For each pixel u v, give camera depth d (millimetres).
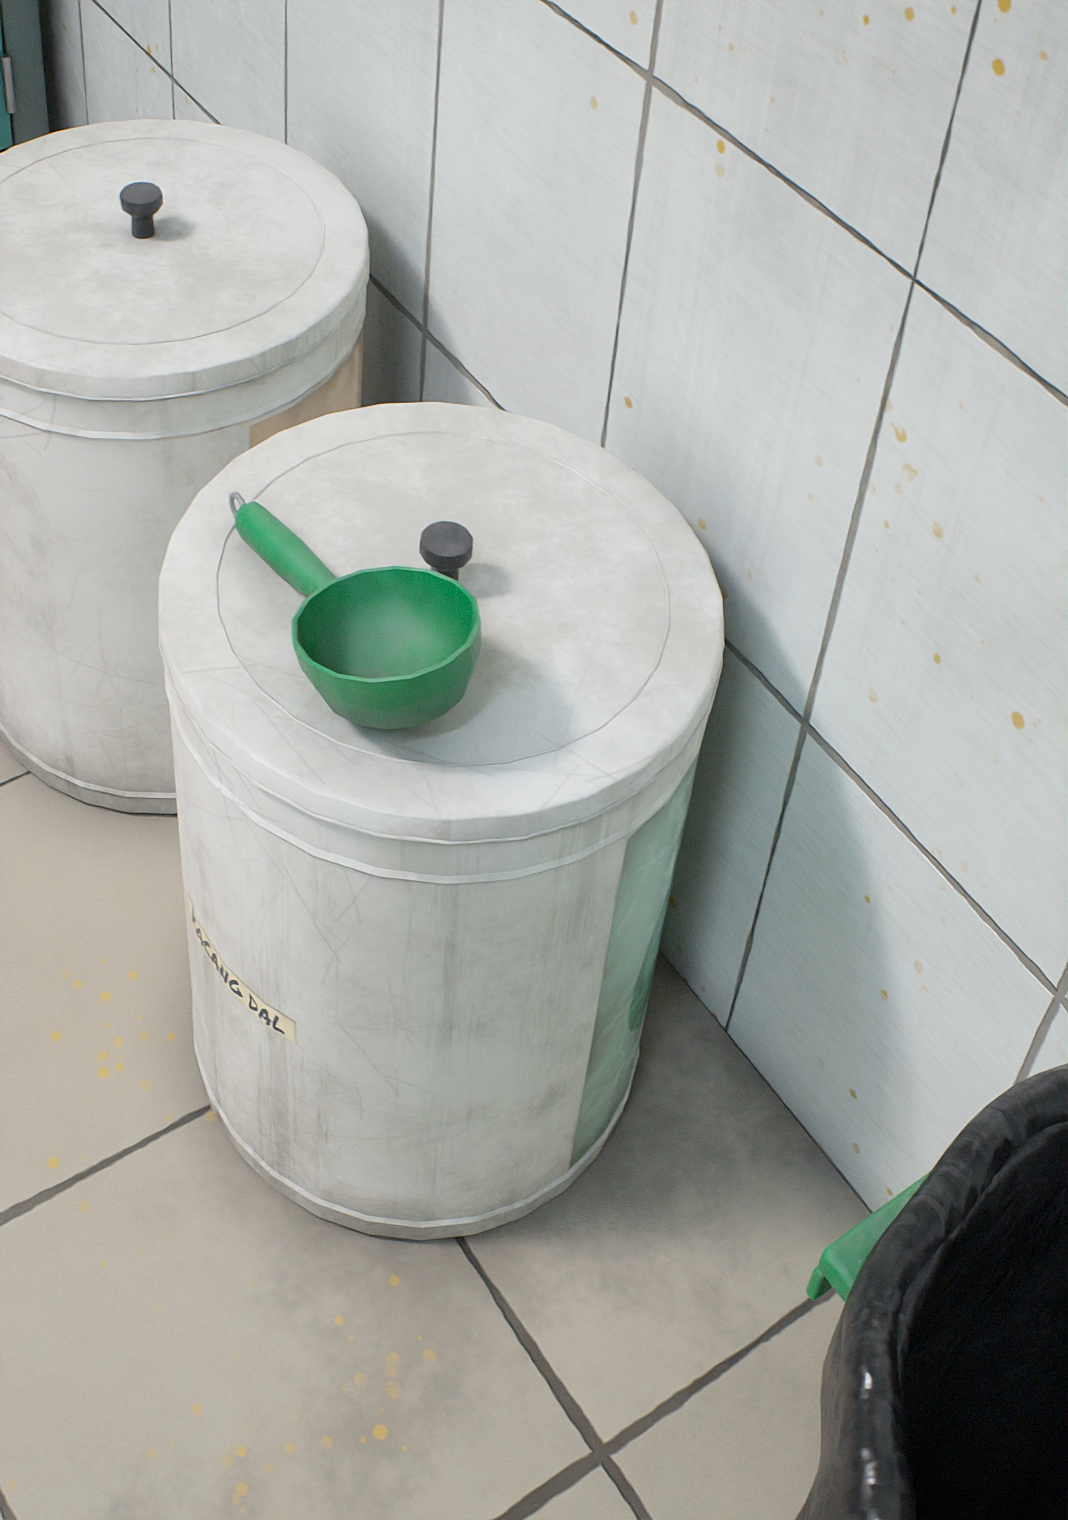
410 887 794
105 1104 1044
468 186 1036
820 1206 1040
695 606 862
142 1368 938
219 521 874
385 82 1076
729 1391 959
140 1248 984
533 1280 994
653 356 936
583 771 783
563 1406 945
